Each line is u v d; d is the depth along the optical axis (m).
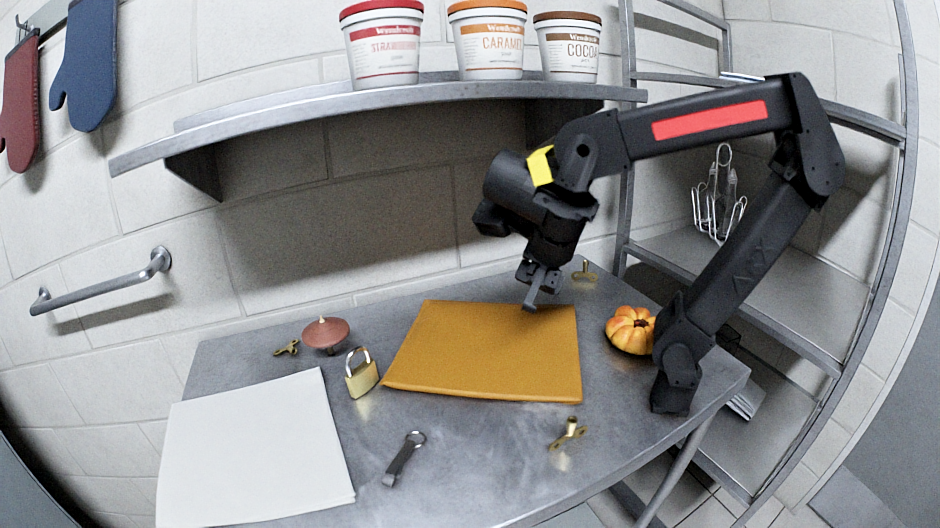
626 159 0.325
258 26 0.461
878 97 0.395
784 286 0.577
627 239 0.811
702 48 0.812
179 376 0.619
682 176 0.951
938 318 0.308
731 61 0.774
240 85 0.491
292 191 0.600
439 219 0.726
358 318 0.674
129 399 0.572
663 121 0.297
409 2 0.357
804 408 0.672
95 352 0.504
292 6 0.469
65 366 0.463
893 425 0.433
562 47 0.464
